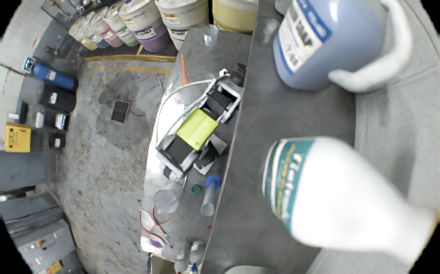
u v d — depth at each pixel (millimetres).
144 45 1407
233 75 340
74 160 1554
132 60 1713
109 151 1578
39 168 1037
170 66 1692
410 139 69
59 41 988
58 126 1383
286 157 135
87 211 1461
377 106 149
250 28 927
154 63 1700
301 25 113
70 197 1473
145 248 625
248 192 193
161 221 652
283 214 112
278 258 178
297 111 205
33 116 854
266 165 188
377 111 149
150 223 649
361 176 51
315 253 176
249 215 189
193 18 990
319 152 90
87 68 1725
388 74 53
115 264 1339
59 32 887
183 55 744
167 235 642
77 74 1721
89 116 1630
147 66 1697
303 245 180
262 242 183
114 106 1643
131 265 1362
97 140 1592
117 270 1316
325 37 90
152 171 682
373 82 74
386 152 118
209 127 302
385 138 125
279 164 146
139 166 1562
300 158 108
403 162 77
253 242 184
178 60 745
